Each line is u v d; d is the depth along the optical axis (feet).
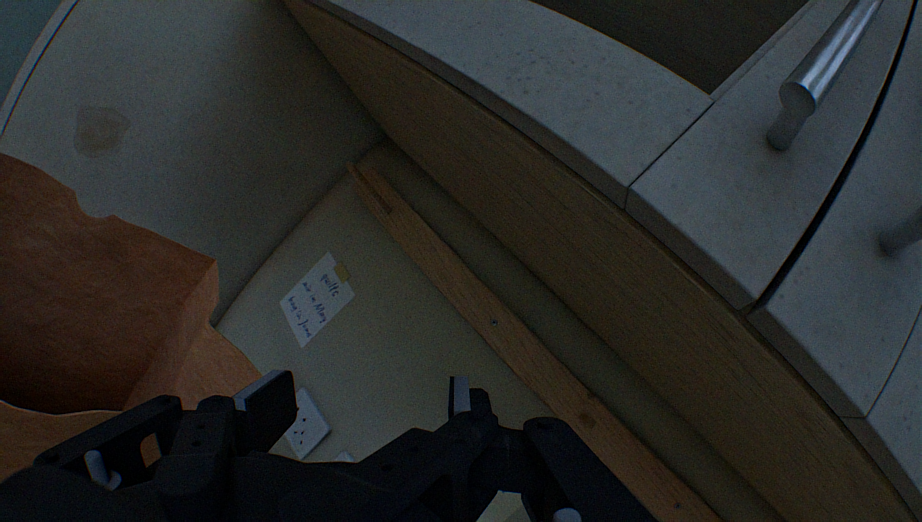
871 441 0.289
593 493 0.214
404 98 0.874
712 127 0.397
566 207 0.592
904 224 0.273
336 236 1.908
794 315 0.326
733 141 0.388
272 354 1.793
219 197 1.469
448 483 0.246
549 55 0.467
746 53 0.956
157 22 0.712
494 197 0.999
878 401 0.281
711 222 0.368
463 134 0.725
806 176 0.361
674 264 0.430
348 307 1.778
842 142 0.362
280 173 1.676
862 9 0.253
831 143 0.365
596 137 0.418
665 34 1.166
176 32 0.806
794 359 0.348
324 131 1.711
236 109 1.255
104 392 0.681
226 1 0.881
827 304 0.321
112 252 0.554
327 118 1.668
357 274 1.818
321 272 1.862
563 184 0.521
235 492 0.172
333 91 1.580
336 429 1.620
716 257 0.357
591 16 1.372
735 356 0.473
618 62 0.446
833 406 0.329
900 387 0.276
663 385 1.165
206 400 0.284
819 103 0.245
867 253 0.323
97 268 0.534
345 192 1.980
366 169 1.996
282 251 1.961
